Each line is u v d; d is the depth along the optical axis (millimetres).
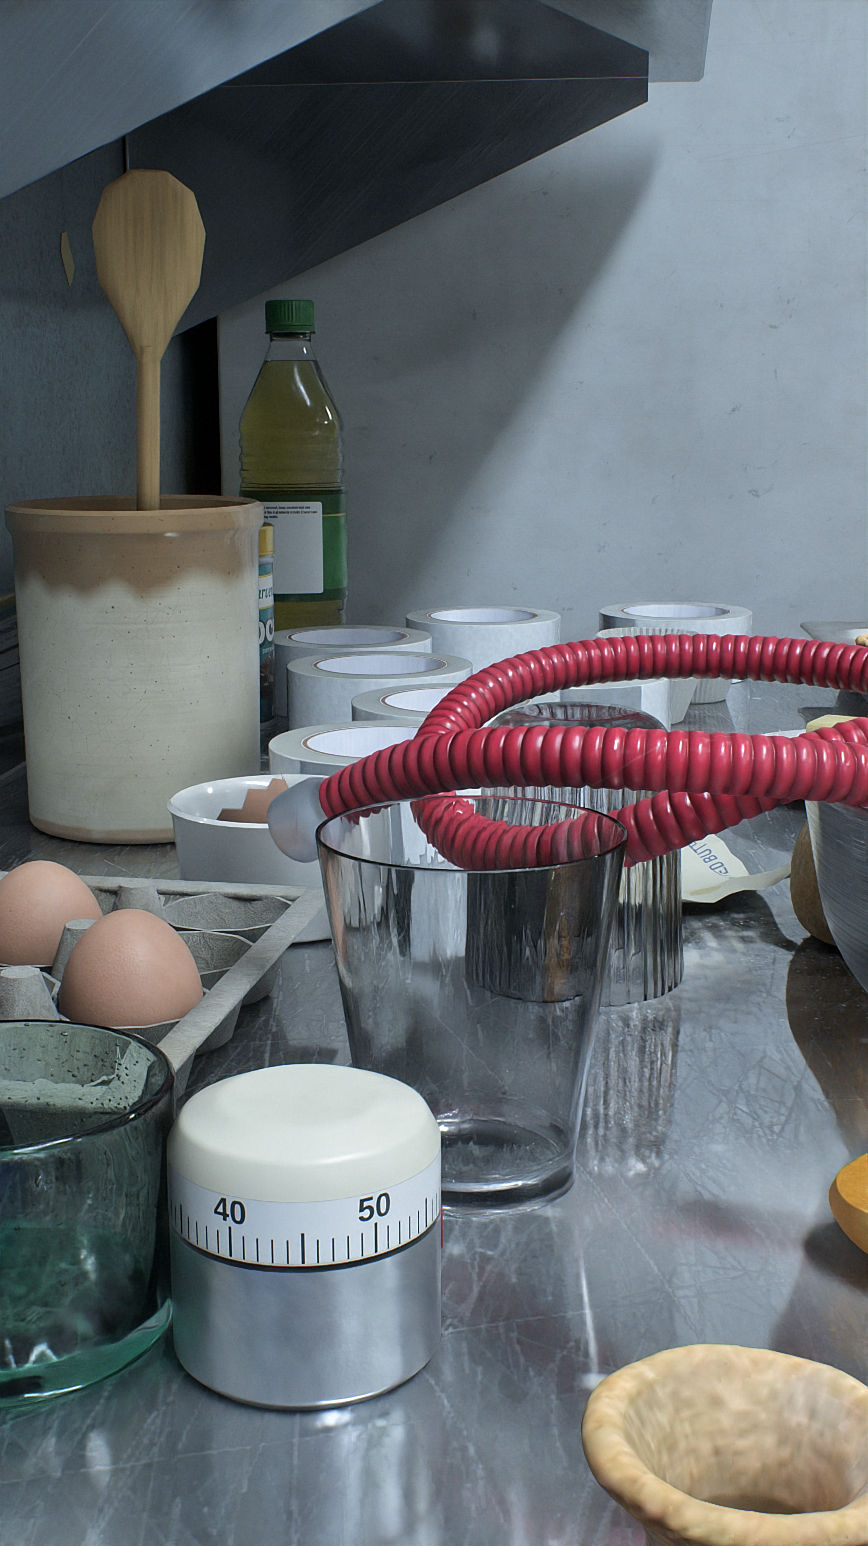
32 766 908
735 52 1449
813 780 502
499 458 1535
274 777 803
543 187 1487
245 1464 385
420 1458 387
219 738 895
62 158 777
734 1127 556
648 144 1471
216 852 727
